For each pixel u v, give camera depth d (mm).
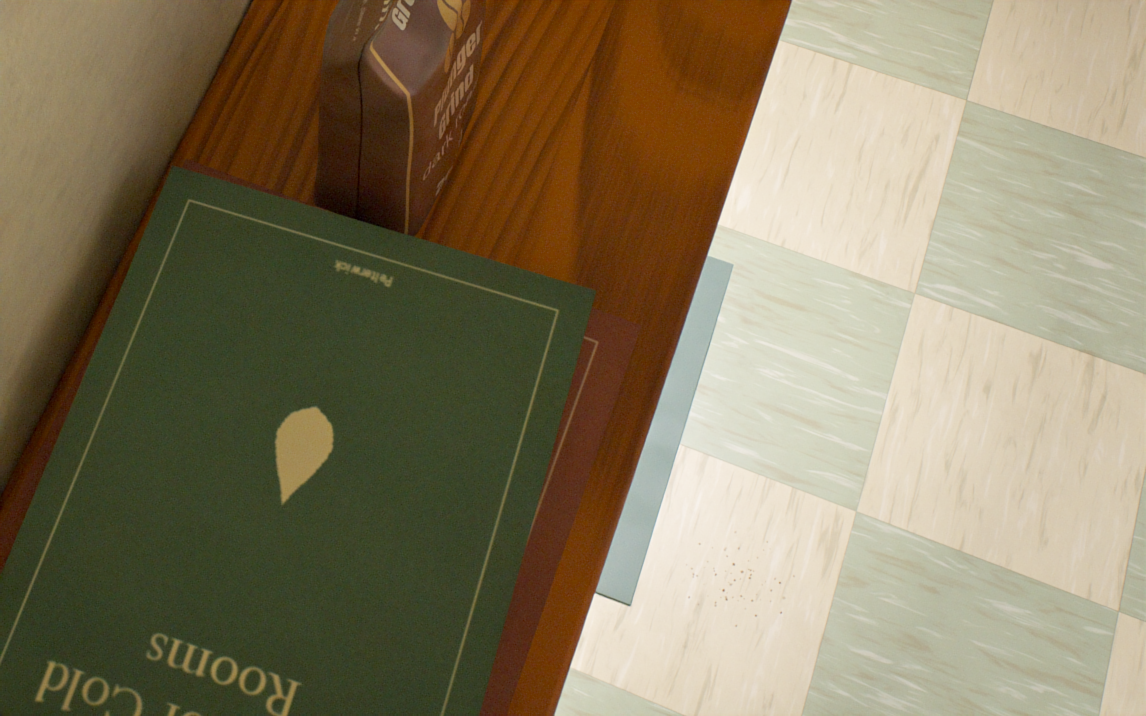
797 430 1971
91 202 552
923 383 1992
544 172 612
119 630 492
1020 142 2140
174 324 538
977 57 2202
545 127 620
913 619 1863
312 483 511
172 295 542
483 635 487
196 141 624
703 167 610
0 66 439
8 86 449
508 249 597
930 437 1961
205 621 492
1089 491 1923
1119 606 1860
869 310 2039
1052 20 2224
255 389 526
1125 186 2104
